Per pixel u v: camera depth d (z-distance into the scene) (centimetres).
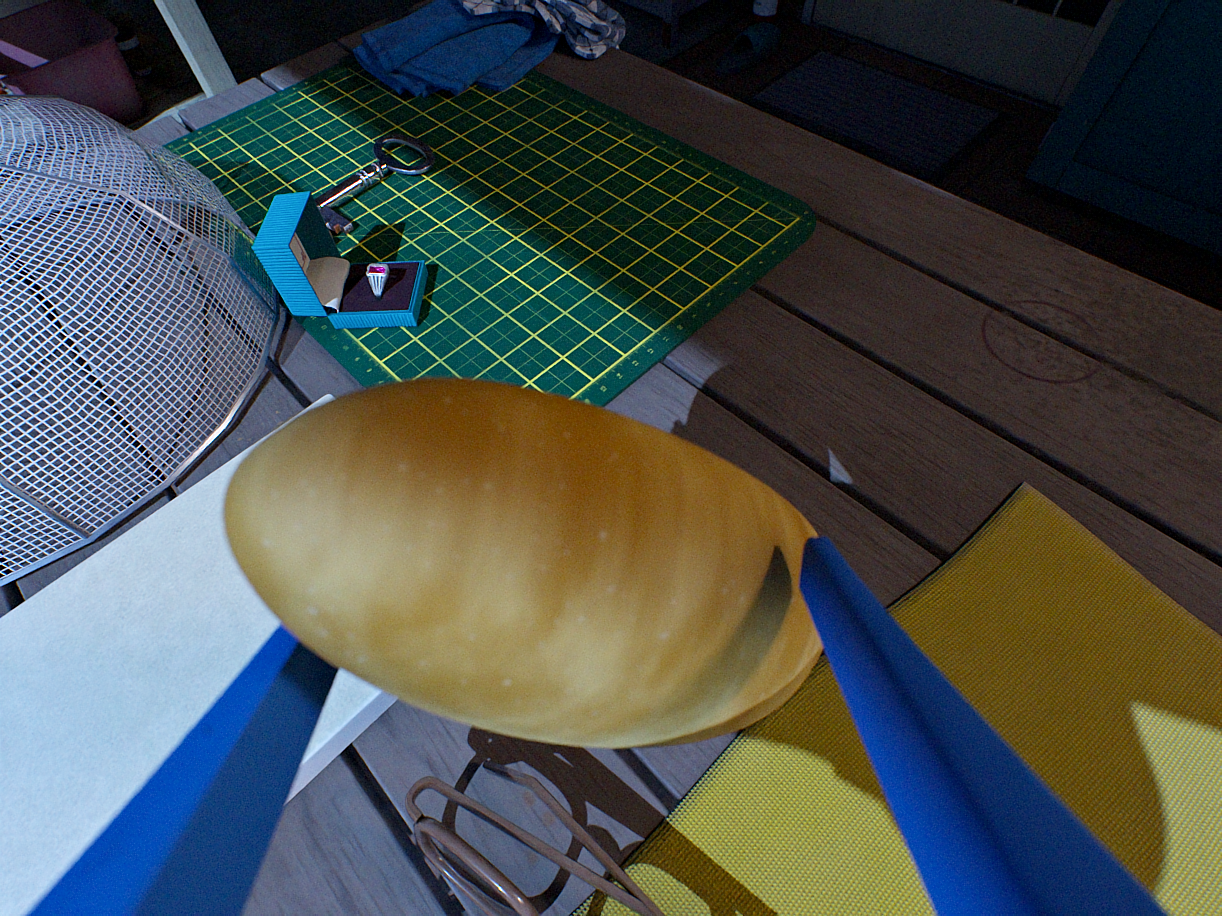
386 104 53.1
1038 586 28.1
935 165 161.9
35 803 23.7
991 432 32.7
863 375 35.2
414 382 7.6
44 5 164.6
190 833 6.3
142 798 6.6
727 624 9.5
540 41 56.6
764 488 11.4
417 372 36.7
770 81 189.6
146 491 33.8
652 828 24.0
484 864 20.3
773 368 35.8
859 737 25.2
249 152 50.3
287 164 49.1
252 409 36.4
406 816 24.8
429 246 42.7
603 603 7.8
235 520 6.5
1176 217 131.6
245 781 7.2
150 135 53.5
